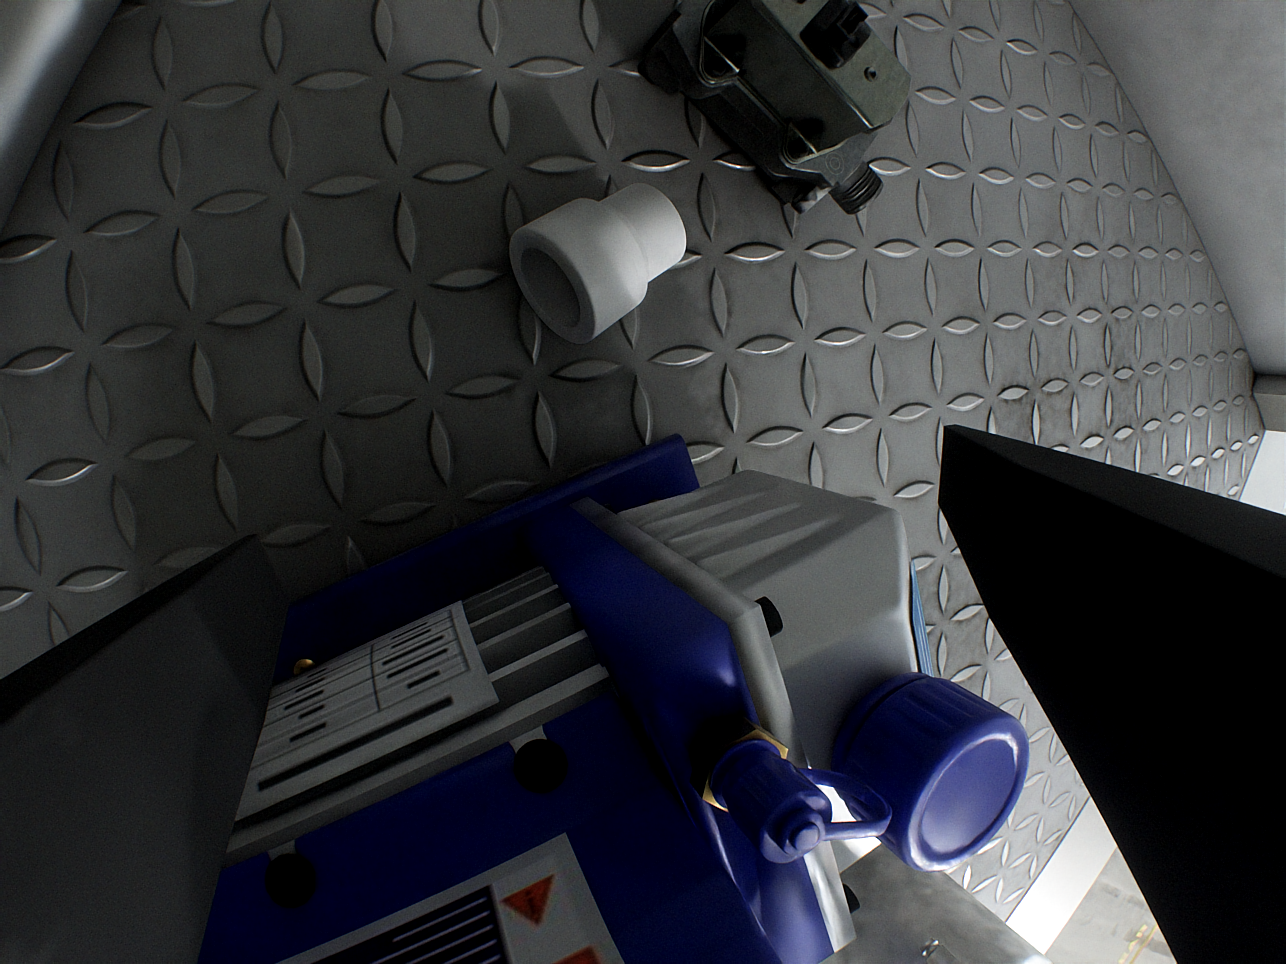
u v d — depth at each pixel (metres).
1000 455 0.058
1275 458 0.502
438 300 0.226
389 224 0.215
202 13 0.175
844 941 0.159
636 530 0.191
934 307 0.308
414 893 0.118
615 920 0.102
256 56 0.186
